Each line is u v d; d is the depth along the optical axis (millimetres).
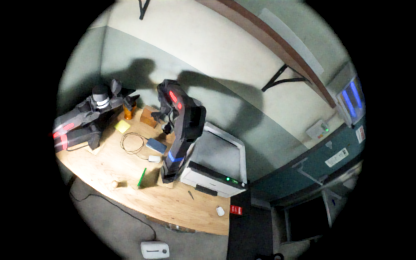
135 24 489
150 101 805
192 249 967
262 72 591
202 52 571
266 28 246
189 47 562
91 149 487
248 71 600
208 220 611
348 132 775
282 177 1318
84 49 429
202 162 636
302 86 590
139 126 760
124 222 840
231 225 1336
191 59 601
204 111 419
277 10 385
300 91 611
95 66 603
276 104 692
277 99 670
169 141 817
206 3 336
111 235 691
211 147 737
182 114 381
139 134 704
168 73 664
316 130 717
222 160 716
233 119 808
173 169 546
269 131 828
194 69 634
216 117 817
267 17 267
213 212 657
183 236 1026
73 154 425
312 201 1473
